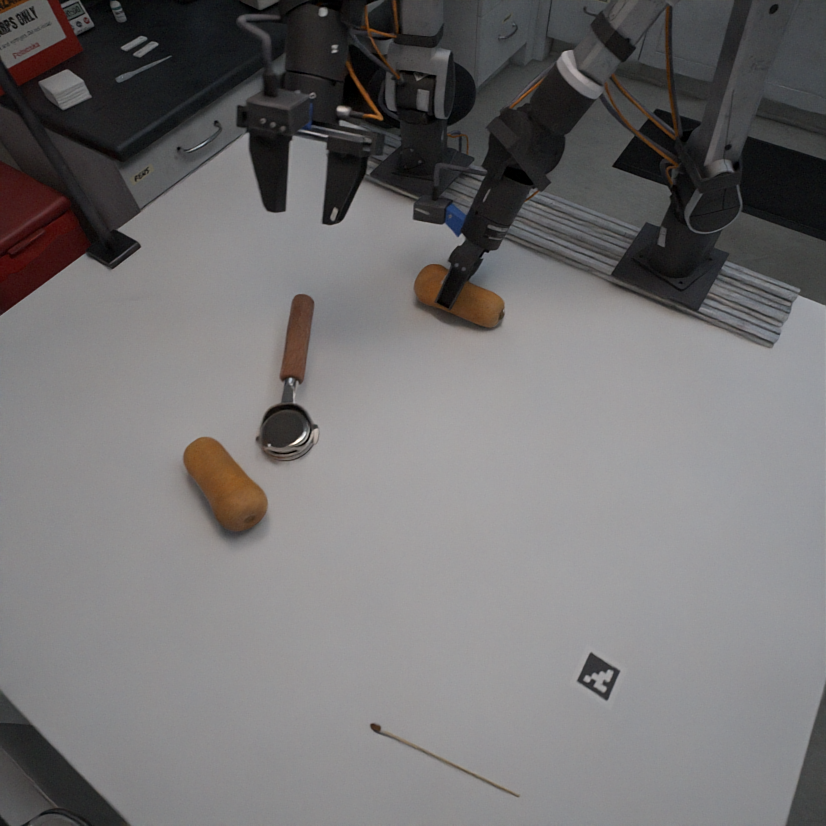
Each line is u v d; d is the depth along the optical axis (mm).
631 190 2252
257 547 639
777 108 2444
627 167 2317
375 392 745
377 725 539
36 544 648
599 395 733
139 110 1281
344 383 754
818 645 570
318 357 778
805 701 544
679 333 783
